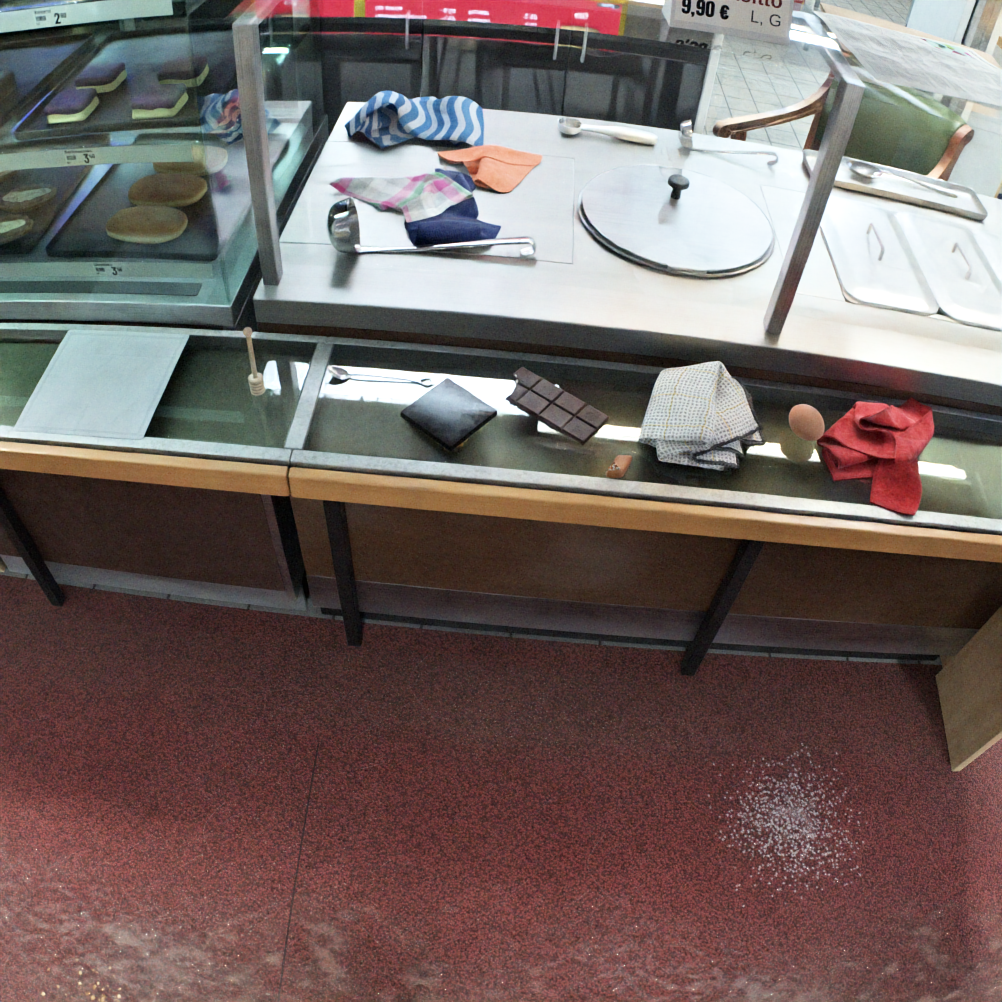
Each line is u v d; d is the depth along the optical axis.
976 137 2.860
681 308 1.187
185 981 1.364
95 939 1.386
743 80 3.923
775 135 3.538
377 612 1.788
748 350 1.160
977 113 2.833
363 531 1.563
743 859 1.601
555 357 1.191
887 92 1.931
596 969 1.452
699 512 1.045
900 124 1.928
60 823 1.524
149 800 1.584
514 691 1.810
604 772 1.708
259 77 0.919
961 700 1.742
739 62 4.088
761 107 3.724
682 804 1.672
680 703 1.816
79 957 1.357
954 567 1.536
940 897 1.543
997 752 1.760
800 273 1.082
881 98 1.948
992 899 1.534
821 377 1.187
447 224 1.230
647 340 1.162
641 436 1.089
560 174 1.396
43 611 1.826
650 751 1.742
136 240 1.230
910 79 0.874
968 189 1.525
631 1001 1.414
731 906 1.538
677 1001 1.415
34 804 1.539
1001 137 2.667
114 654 1.780
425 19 2.341
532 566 1.615
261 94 0.940
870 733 1.787
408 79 2.513
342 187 1.314
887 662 1.904
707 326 1.167
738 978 1.445
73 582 1.883
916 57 0.927
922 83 0.873
